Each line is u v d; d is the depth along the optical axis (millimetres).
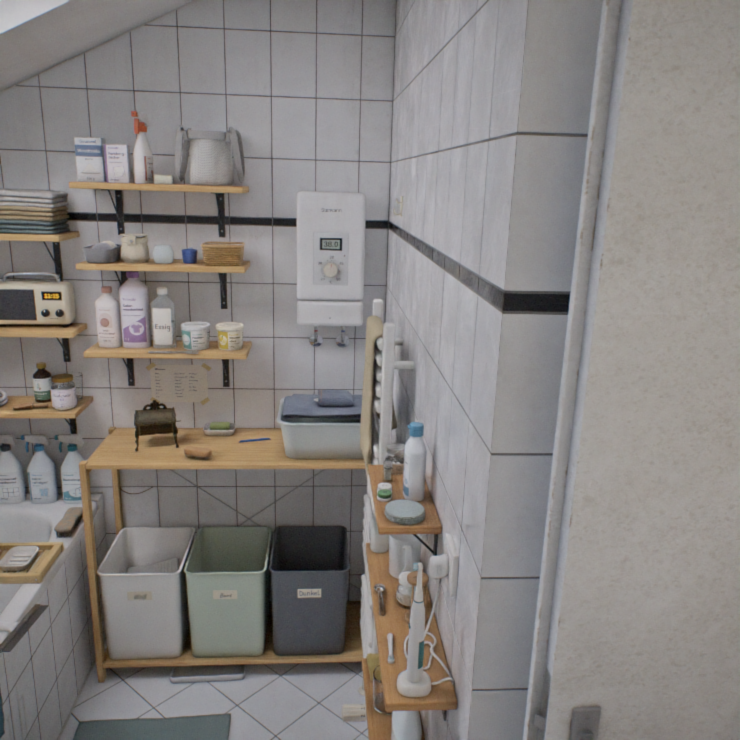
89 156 2254
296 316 2566
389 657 1293
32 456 2642
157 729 2295
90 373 2570
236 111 2360
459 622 1203
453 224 1288
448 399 1322
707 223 791
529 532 1032
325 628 2534
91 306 2503
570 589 906
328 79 2352
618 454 859
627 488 874
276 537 2755
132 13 2131
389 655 1306
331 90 2362
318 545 2798
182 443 2488
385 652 1322
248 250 2488
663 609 931
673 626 941
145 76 2311
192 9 2266
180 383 2603
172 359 2578
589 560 897
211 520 2766
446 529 1330
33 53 2090
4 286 2359
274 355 2601
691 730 994
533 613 1071
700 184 778
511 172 901
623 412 844
